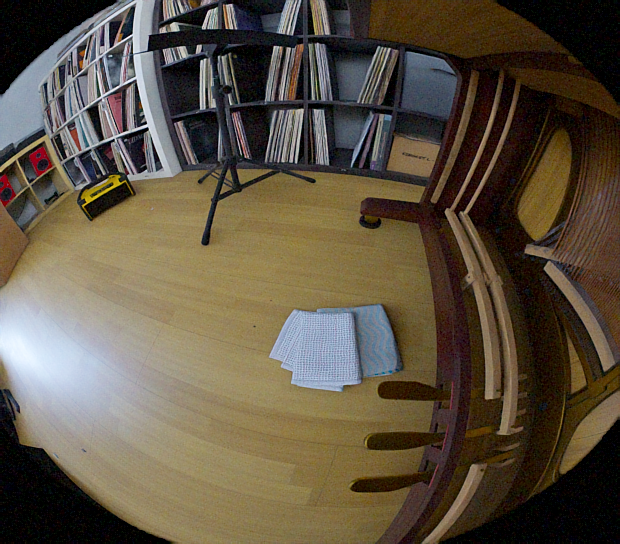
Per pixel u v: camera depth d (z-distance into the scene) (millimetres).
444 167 461
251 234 650
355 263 567
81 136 732
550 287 265
